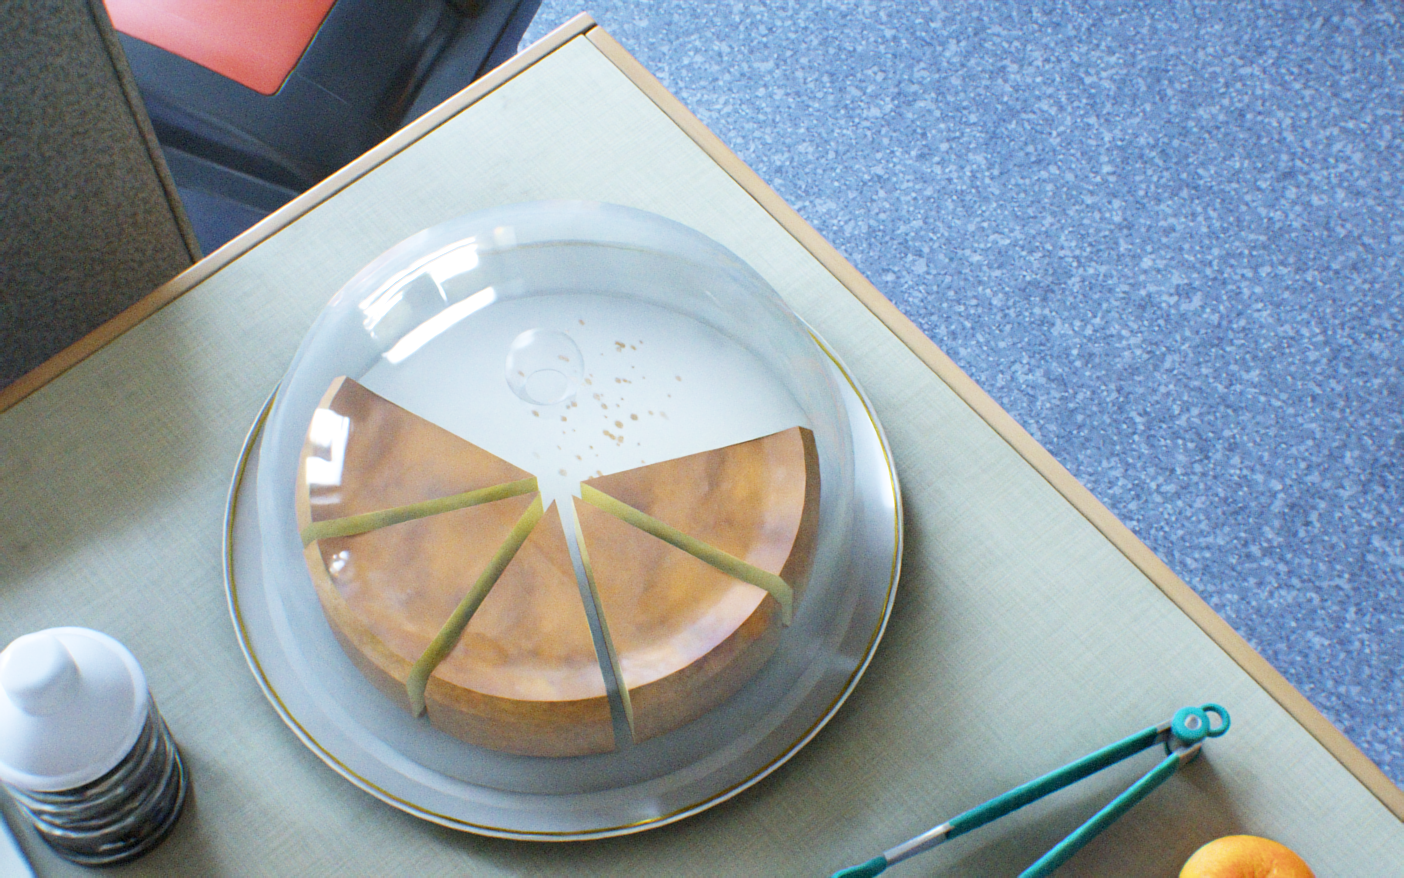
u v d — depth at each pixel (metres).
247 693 1.107
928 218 2.121
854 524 1.137
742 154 2.156
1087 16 2.226
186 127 1.587
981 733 1.094
